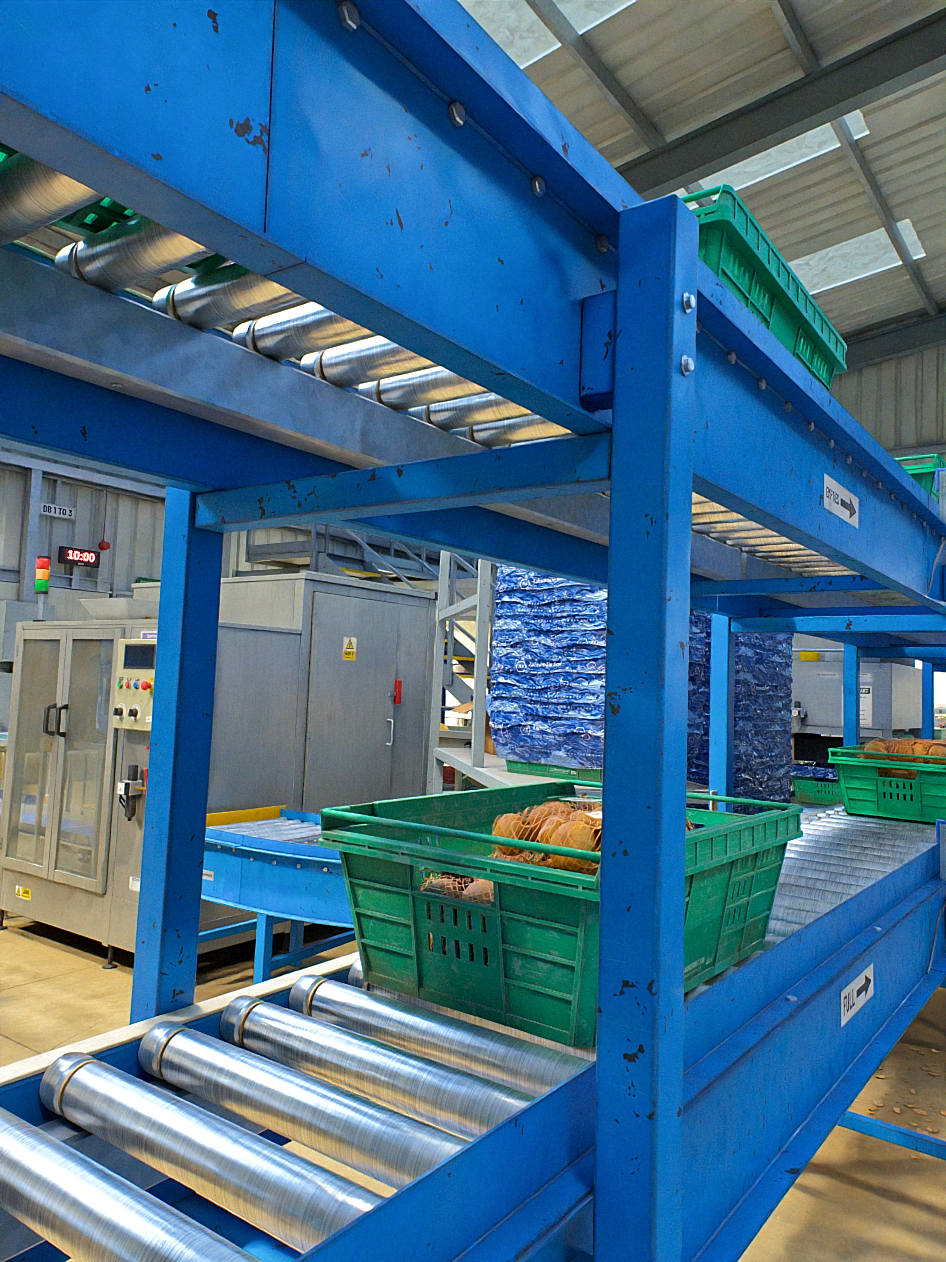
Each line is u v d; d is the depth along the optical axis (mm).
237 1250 576
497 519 1461
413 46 555
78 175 386
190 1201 971
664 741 671
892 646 3761
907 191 9479
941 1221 2156
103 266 819
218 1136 714
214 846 3228
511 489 773
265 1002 1000
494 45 647
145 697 3588
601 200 716
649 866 665
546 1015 924
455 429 1348
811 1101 1222
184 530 1030
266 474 1071
